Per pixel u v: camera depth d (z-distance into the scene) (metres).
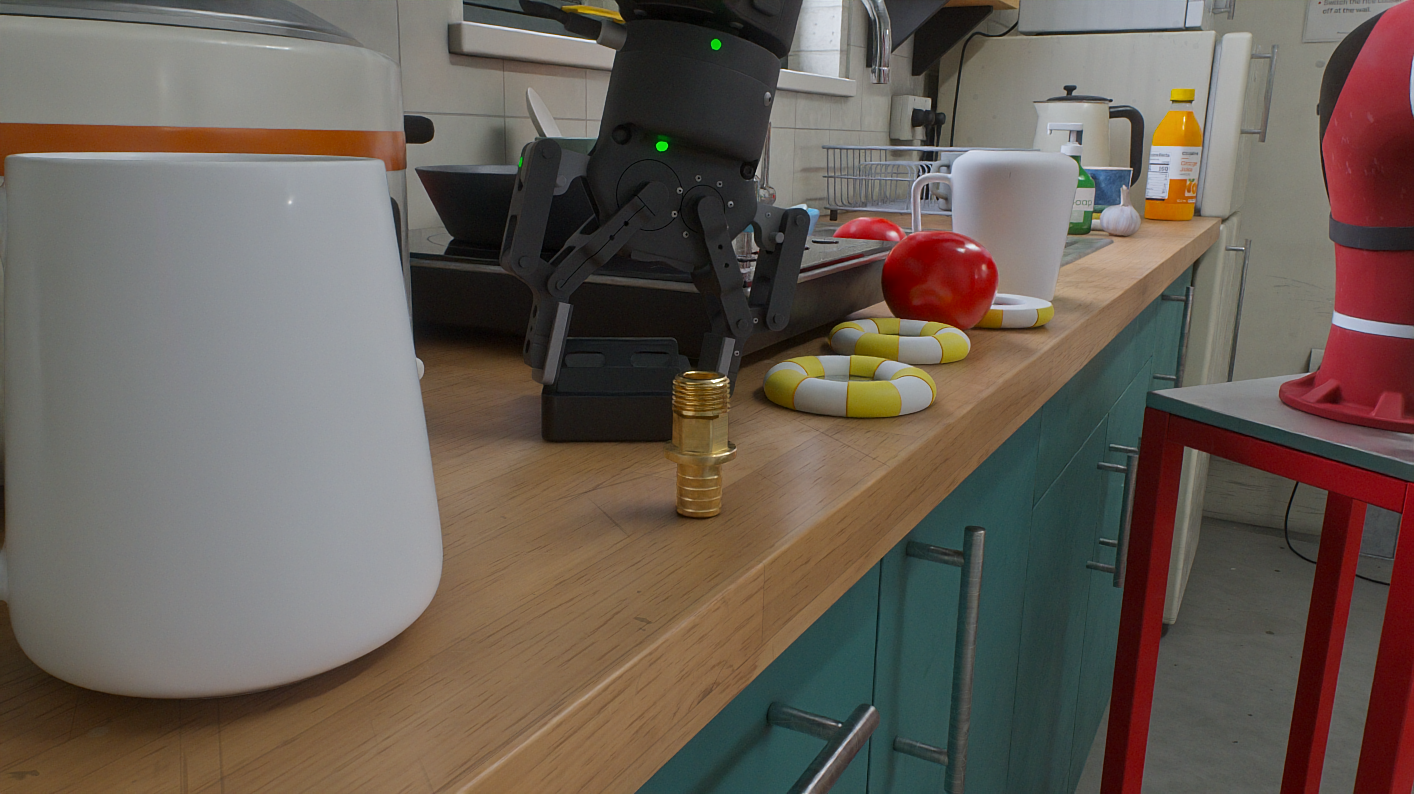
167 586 0.238
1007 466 0.848
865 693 0.597
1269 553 2.846
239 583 0.242
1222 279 2.206
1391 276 0.996
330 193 0.248
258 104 0.373
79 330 0.232
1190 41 2.080
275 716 0.252
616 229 0.471
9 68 0.329
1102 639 1.583
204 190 0.230
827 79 1.826
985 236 0.912
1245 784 1.813
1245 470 3.040
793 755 0.509
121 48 0.341
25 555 0.247
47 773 0.229
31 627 0.248
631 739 0.286
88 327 0.231
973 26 2.166
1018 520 0.915
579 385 0.481
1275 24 2.695
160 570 0.238
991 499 0.813
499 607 0.312
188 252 0.231
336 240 0.250
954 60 2.303
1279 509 3.017
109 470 0.235
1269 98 2.069
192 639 0.241
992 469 0.803
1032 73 2.231
